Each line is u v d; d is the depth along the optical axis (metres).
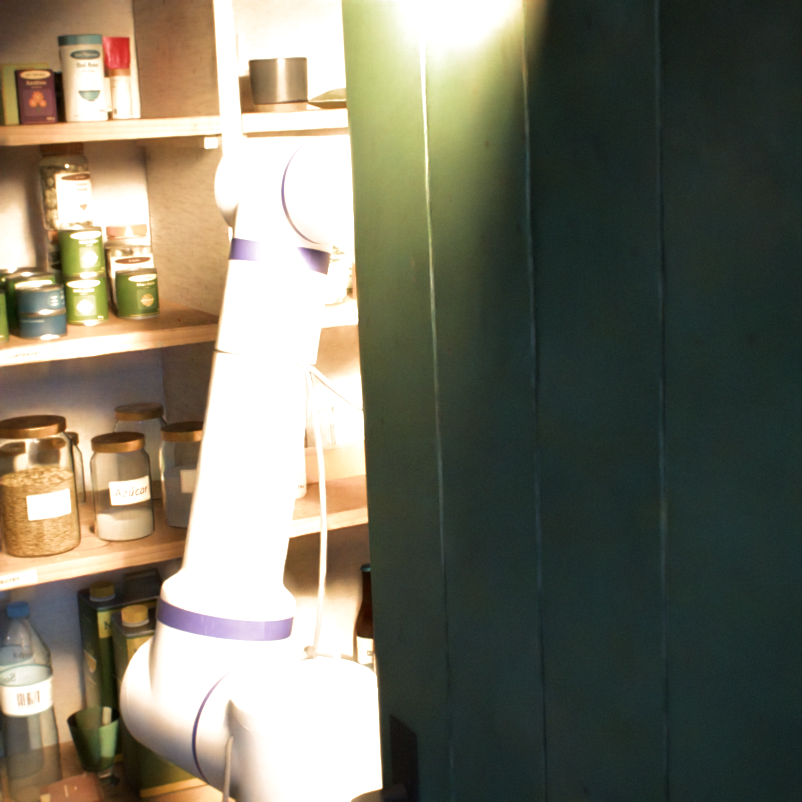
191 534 1.706
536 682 0.984
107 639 2.435
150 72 2.398
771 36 0.695
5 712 2.329
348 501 2.383
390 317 1.119
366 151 1.120
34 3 2.373
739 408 0.752
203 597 1.667
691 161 0.762
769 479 0.738
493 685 1.041
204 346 2.337
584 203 0.858
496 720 1.044
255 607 1.672
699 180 0.758
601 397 0.867
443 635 1.105
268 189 1.650
